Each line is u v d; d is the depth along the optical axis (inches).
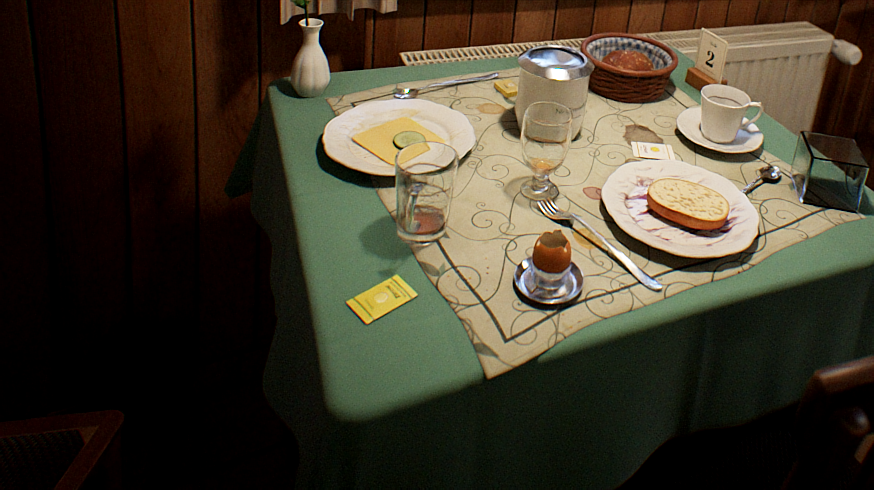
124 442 56.85
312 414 28.77
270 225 43.42
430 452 27.98
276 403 33.62
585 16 64.83
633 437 32.51
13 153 48.53
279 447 57.17
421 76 50.54
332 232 34.56
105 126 50.21
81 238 52.12
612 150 44.41
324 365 27.94
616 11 66.24
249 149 48.68
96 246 52.73
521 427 29.78
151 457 55.96
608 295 32.79
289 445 55.37
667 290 33.62
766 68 70.33
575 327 30.83
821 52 73.09
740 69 68.76
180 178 53.56
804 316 36.60
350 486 26.94
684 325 32.87
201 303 57.66
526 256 34.48
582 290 32.87
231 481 54.76
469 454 28.89
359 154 40.23
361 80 48.93
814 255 37.67
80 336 54.50
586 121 47.41
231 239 56.91
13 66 46.85
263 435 57.89
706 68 54.46
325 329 29.37
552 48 45.92
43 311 52.79
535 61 43.52
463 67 52.72
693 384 34.14
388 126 42.99
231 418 58.94
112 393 57.03
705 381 34.54
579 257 34.89
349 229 34.87
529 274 32.74
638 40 55.55
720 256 35.20
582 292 32.76
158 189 53.16
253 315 60.02
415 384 27.50
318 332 29.29
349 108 45.23
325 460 26.38
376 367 27.99
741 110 45.34
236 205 56.12
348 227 34.99
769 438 40.52
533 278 32.27
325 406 26.75
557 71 42.37
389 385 27.35
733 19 73.38
